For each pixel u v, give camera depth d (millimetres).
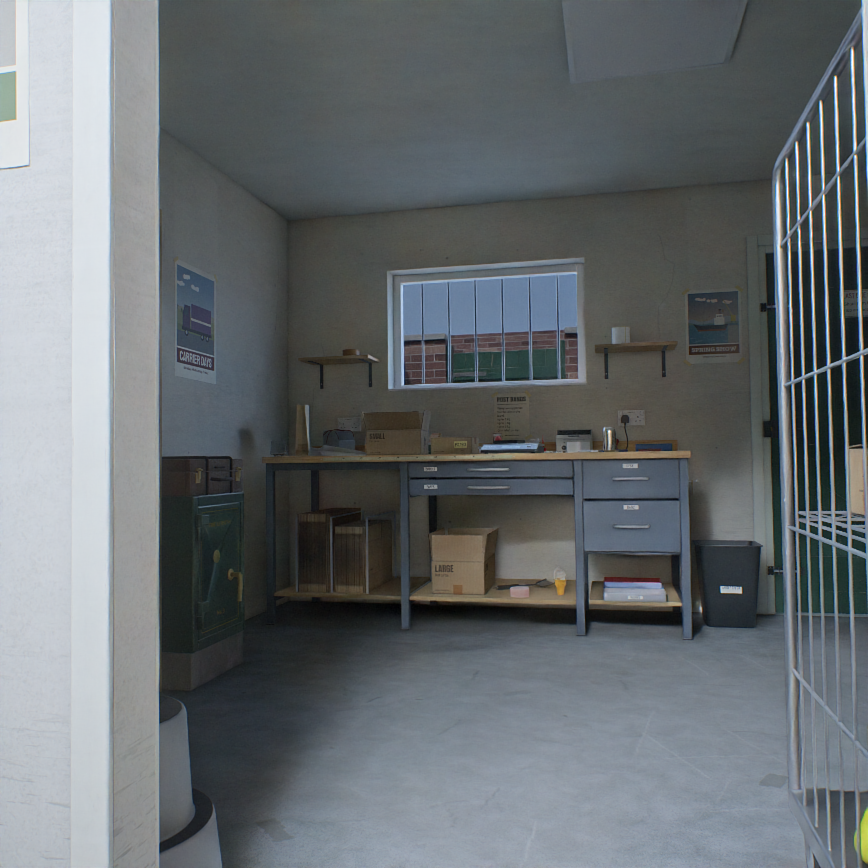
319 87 3266
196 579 3041
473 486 3967
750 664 3290
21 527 1131
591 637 3827
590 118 3596
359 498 4886
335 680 3127
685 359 4478
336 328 4954
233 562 3343
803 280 4373
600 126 3683
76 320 1105
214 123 3599
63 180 1133
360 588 4200
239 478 3438
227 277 4235
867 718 2595
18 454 1136
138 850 1137
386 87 3274
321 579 4222
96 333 1097
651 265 4537
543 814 1921
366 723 2607
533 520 4643
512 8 2713
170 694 2964
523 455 3919
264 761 2286
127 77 1149
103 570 1084
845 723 2549
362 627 4125
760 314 4394
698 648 3578
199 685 3066
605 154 4022
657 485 3801
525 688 2985
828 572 4280
